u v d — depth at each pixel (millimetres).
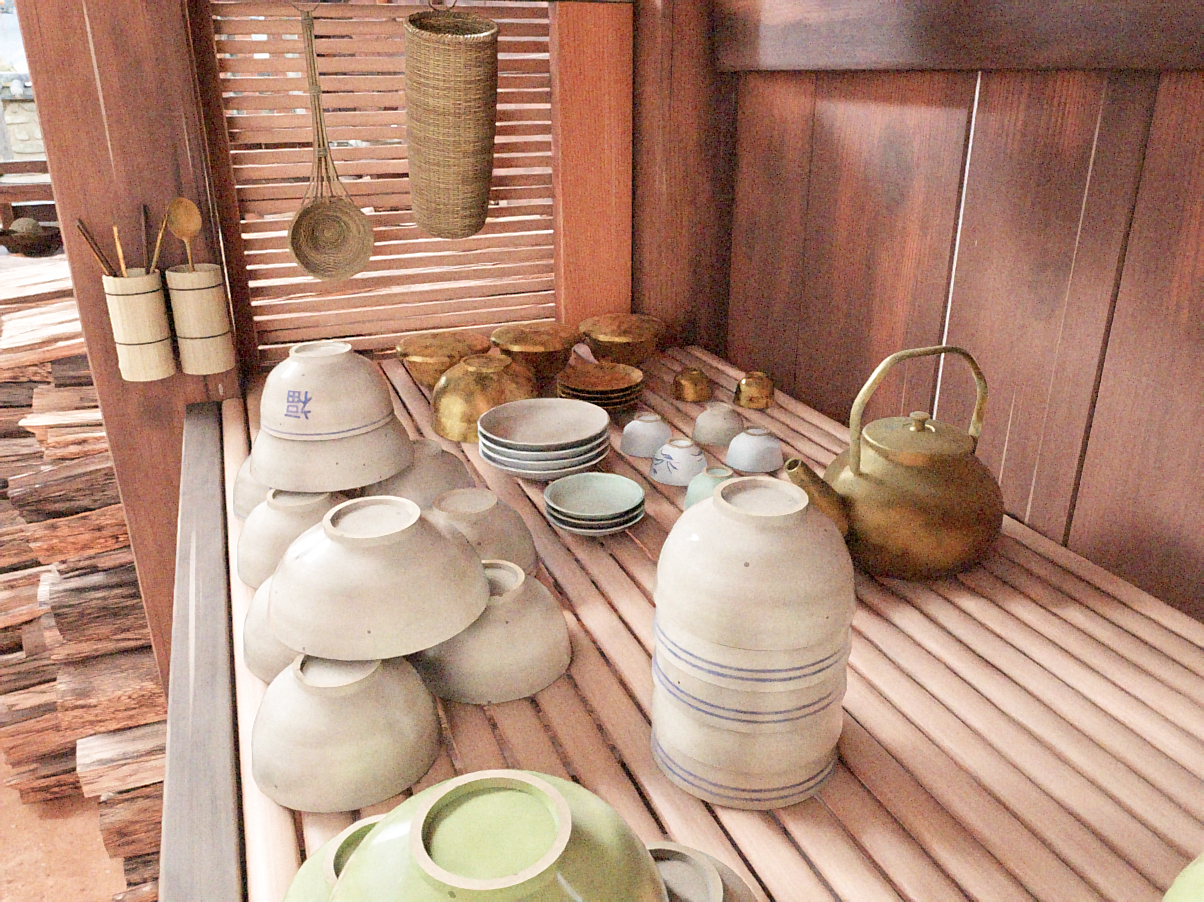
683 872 458
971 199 1044
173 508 1364
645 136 1503
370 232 1355
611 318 1442
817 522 567
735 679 553
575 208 1548
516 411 1121
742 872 542
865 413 1283
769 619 537
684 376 1319
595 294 1615
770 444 1088
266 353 1487
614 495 963
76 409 1667
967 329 1080
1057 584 852
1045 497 1006
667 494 1038
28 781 2155
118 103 1161
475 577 672
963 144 1042
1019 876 543
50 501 1499
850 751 640
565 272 1580
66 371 1686
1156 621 797
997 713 675
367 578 623
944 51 987
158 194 1213
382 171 1457
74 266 1208
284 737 585
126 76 1154
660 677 601
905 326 1179
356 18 5074
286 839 566
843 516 842
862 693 698
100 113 1157
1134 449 894
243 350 1428
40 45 1109
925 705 684
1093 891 527
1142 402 879
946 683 708
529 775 419
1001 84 980
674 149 1472
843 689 594
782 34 1258
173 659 740
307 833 573
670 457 1052
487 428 1064
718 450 1151
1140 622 785
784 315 1443
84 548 1525
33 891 1929
